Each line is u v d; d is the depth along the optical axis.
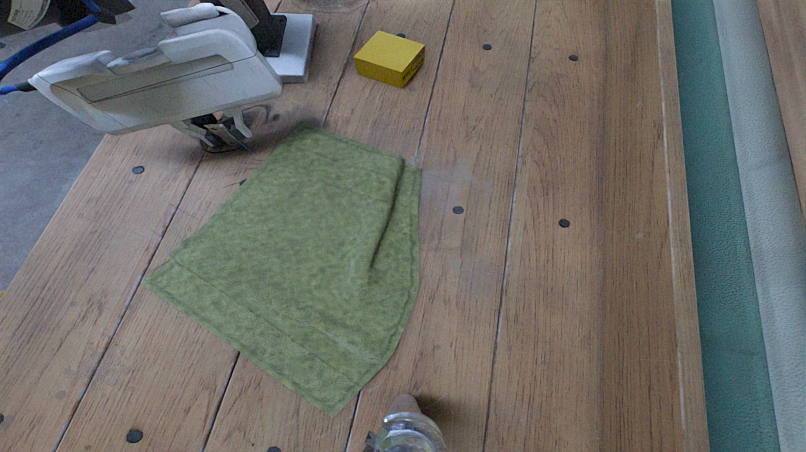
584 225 0.343
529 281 0.320
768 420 0.188
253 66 0.256
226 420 0.270
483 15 0.440
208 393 0.276
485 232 0.336
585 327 0.308
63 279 0.301
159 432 0.265
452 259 0.324
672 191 0.261
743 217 0.229
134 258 0.311
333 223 0.326
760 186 0.222
